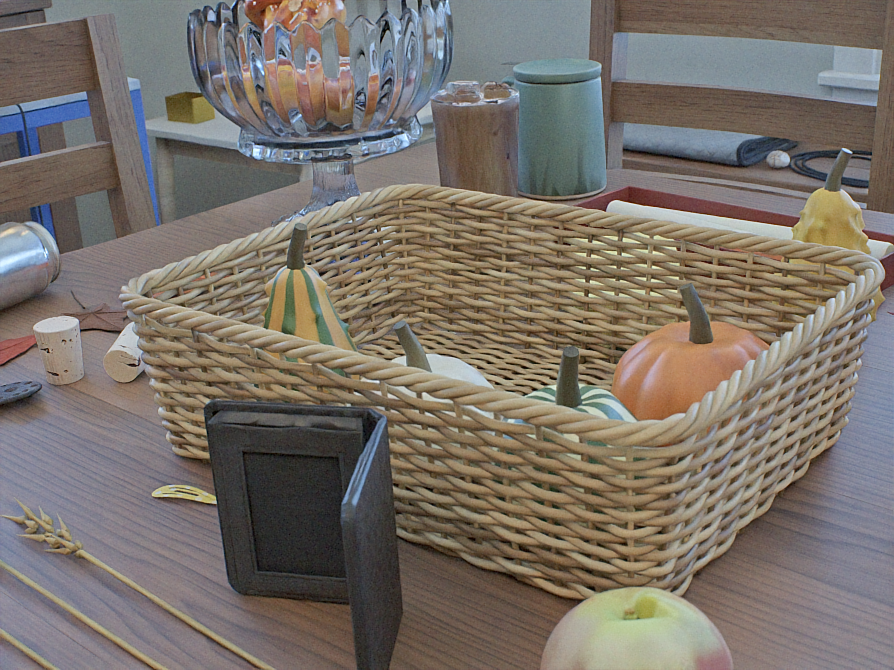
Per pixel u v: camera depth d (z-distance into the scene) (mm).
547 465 564
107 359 877
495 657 565
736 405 572
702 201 1129
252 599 620
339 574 604
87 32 1333
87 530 692
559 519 577
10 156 2574
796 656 552
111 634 590
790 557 627
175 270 768
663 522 554
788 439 656
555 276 854
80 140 3226
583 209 834
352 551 494
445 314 920
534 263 862
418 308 936
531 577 613
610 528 561
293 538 603
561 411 548
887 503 670
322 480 586
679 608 477
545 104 1219
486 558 629
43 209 2456
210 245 1177
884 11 1304
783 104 1409
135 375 879
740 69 2815
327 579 606
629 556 562
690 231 782
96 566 656
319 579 607
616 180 1311
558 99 1215
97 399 858
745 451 601
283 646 582
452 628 588
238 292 810
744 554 632
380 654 539
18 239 1026
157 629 600
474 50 3325
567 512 574
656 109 1512
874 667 541
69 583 642
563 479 566
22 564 661
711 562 627
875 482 692
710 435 557
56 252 1059
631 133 2680
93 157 1359
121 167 1377
